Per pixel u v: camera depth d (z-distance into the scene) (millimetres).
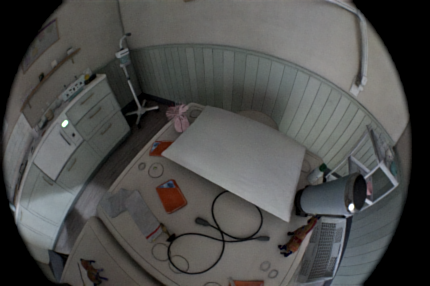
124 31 1081
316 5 215
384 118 275
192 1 595
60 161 720
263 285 210
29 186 316
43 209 471
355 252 303
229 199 381
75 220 874
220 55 923
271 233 308
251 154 350
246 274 244
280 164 339
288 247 228
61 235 682
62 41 402
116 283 199
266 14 488
